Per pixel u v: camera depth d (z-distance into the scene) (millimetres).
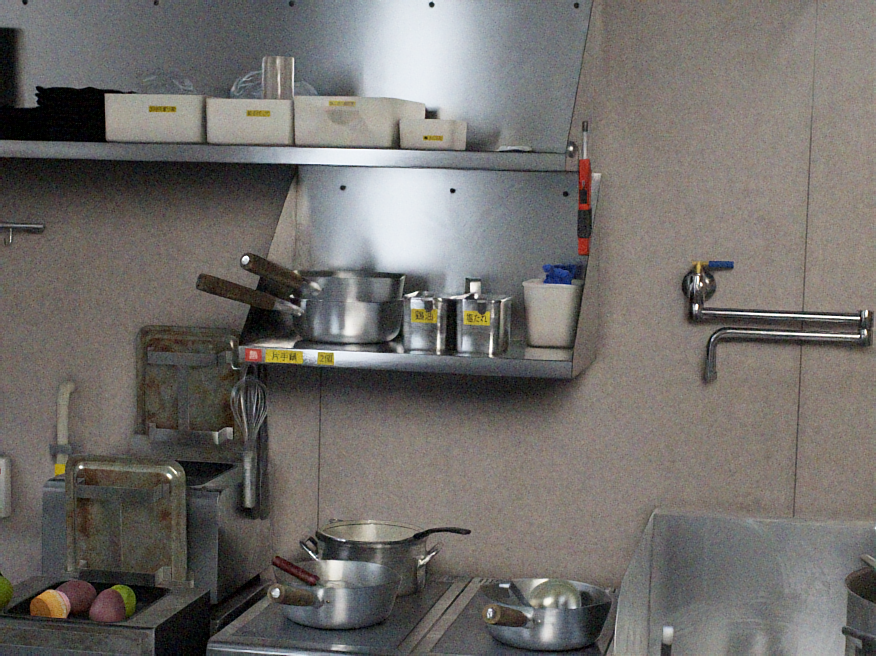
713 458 3285
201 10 3414
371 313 3142
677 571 3254
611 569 3343
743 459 3274
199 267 3461
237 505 3242
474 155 2976
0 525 3596
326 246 3402
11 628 2853
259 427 3315
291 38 3381
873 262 3195
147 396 3477
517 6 3287
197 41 3421
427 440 3396
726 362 3265
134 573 3106
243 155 3060
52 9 3476
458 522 3397
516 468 3364
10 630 2854
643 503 3320
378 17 3343
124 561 3155
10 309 3551
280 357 3077
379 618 2992
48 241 3522
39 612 2948
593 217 3291
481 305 3032
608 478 3329
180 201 3458
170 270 3474
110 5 3451
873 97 3171
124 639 2814
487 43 3304
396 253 3375
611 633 2997
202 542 3144
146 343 3459
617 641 2660
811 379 3236
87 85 3475
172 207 3462
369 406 3414
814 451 3246
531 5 3281
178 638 2958
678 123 3246
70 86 3482
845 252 3204
